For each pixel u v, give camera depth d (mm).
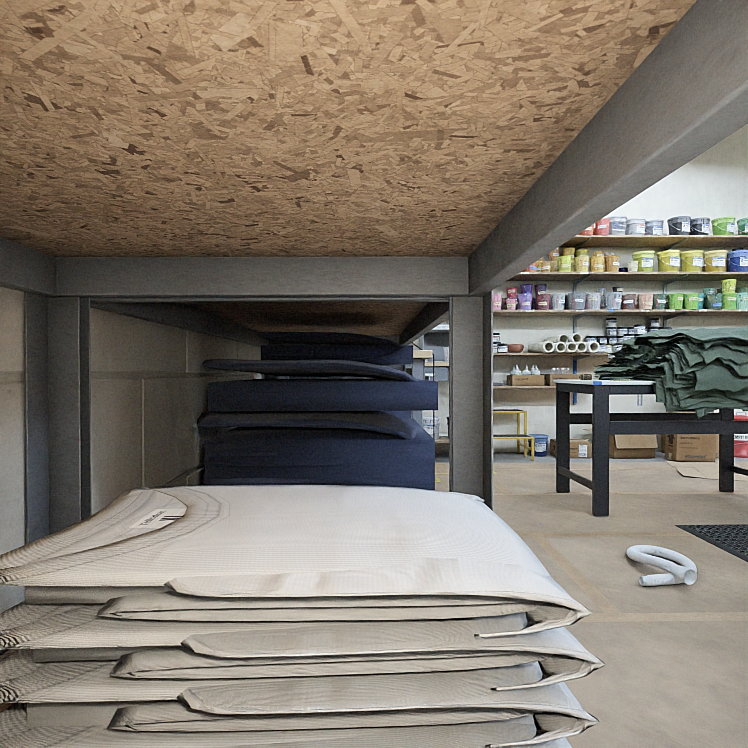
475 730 236
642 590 1888
